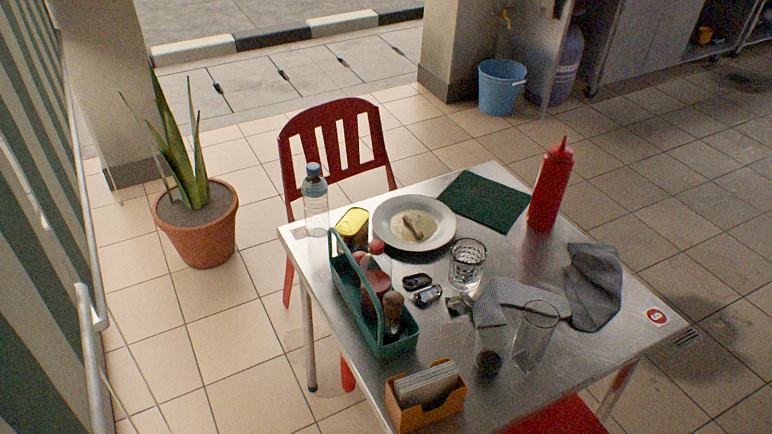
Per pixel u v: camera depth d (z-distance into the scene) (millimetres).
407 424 915
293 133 1641
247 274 2226
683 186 2731
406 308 1080
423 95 3438
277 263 2277
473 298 1173
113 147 2512
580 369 1038
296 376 1861
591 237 2427
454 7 2973
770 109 3362
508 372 1031
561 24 2857
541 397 991
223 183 2235
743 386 1852
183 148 1910
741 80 3669
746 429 1731
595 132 3121
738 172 2833
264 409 1765
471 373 1028
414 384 893
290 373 1870
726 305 2133
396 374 1025
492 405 978
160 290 2153
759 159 2929
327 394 1810
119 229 2427
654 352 1955
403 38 4142
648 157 2933
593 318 1116
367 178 2748
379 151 1858
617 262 1229
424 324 1117
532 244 1306
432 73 3376
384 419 955
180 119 3173
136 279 2196
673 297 2159
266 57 3849
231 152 2913
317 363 1902
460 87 3313
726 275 2256
